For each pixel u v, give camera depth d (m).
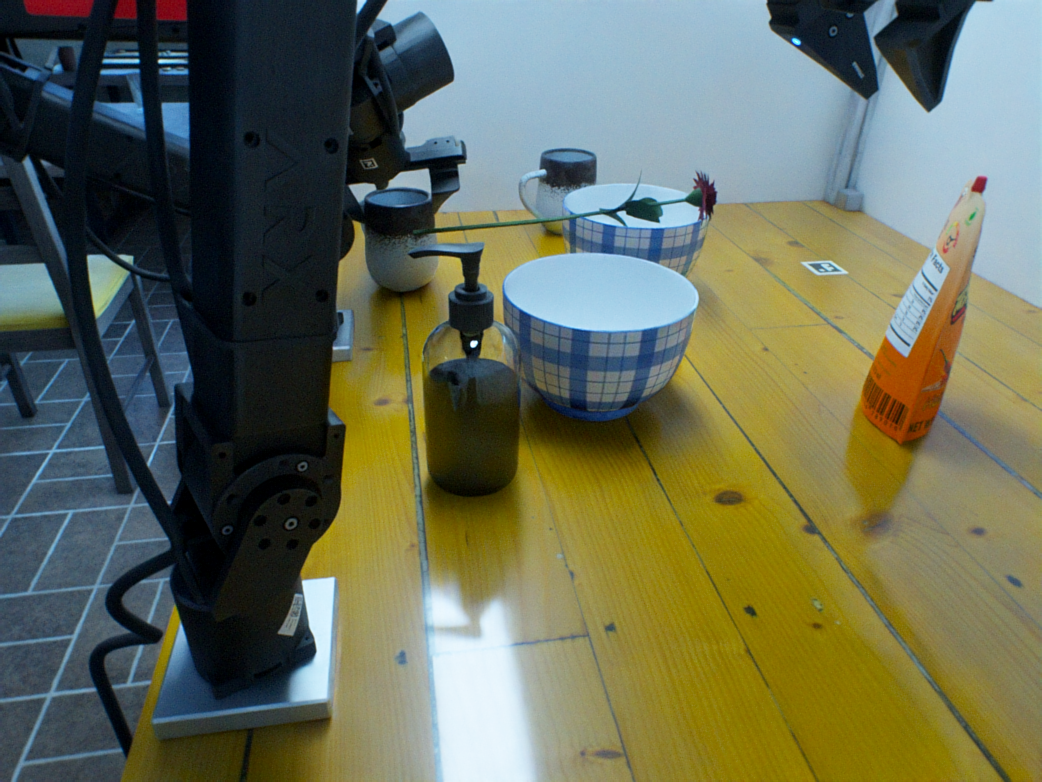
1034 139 0.825
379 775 0.352
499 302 0.821
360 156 0.664
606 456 0.576
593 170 0.971
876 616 0.442
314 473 0.335
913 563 0.481
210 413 0.317
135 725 1.293
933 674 0.407
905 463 0.575
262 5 0.243
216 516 0.315
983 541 0.500
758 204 1.156
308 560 0.473
